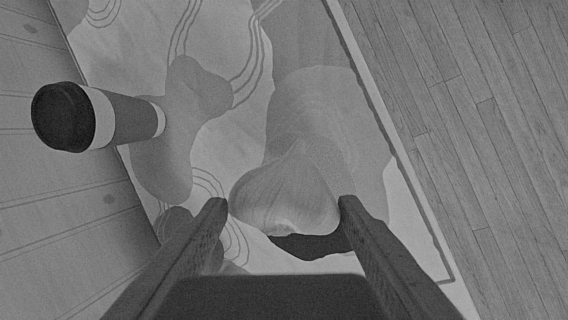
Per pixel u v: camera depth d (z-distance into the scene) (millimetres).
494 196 869
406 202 224
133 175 331
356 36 932
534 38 767
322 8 221
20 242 231
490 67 815
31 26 319
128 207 338
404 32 879
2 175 238
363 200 236
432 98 883
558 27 745
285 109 247
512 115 816
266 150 261
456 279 221
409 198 223
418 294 69
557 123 782
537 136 803
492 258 901
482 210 888
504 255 887
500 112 826
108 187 325
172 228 323
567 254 826
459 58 839
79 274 261
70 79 338
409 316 65
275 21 237
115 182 336
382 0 885
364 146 228
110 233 305
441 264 222
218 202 140
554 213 820
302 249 266
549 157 802
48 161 277
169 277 80
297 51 234
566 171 793
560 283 845
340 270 255
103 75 320
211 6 256
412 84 897
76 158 304
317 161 245
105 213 309
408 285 73
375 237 99
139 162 324
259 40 245
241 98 261
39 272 234
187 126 290
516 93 803
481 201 884
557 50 754
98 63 320
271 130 256
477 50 819
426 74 878
